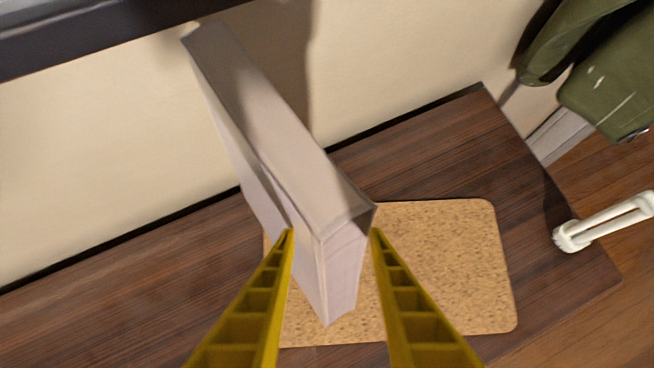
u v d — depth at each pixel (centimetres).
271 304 13.1
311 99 47.6
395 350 12.0
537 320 52.6
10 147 32.5
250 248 53.8
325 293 23.6
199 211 55.3
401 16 41.7
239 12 31.5
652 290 136.1
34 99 29.6
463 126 62.4
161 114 37.5
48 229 45.4
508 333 51.8
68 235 48.6
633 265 138.8
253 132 19.0
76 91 30.8
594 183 149.2
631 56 45.7
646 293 135.6
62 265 54.6
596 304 133.3
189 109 38.8
